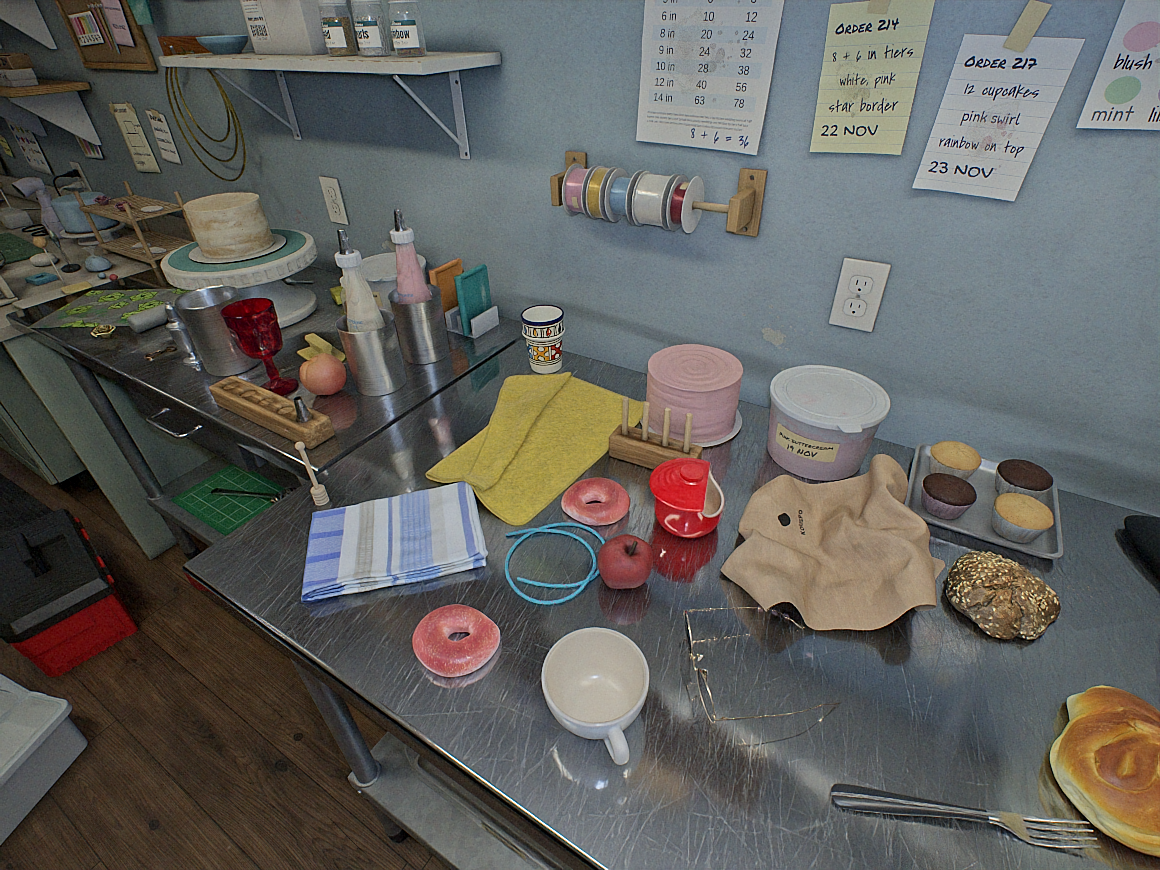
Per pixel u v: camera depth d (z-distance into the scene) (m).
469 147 1.221
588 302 1.263
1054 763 0.543
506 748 0.578
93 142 2.025
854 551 0.727
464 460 0.941
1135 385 0.822
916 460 0.892
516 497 0.870
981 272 0.851
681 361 0.985
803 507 0.816
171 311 1.175
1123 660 0.635
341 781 1.431
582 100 1.039
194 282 1.229
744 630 0.678
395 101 1.263
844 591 0.704
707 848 0.505
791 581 0.681
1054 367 0.863
